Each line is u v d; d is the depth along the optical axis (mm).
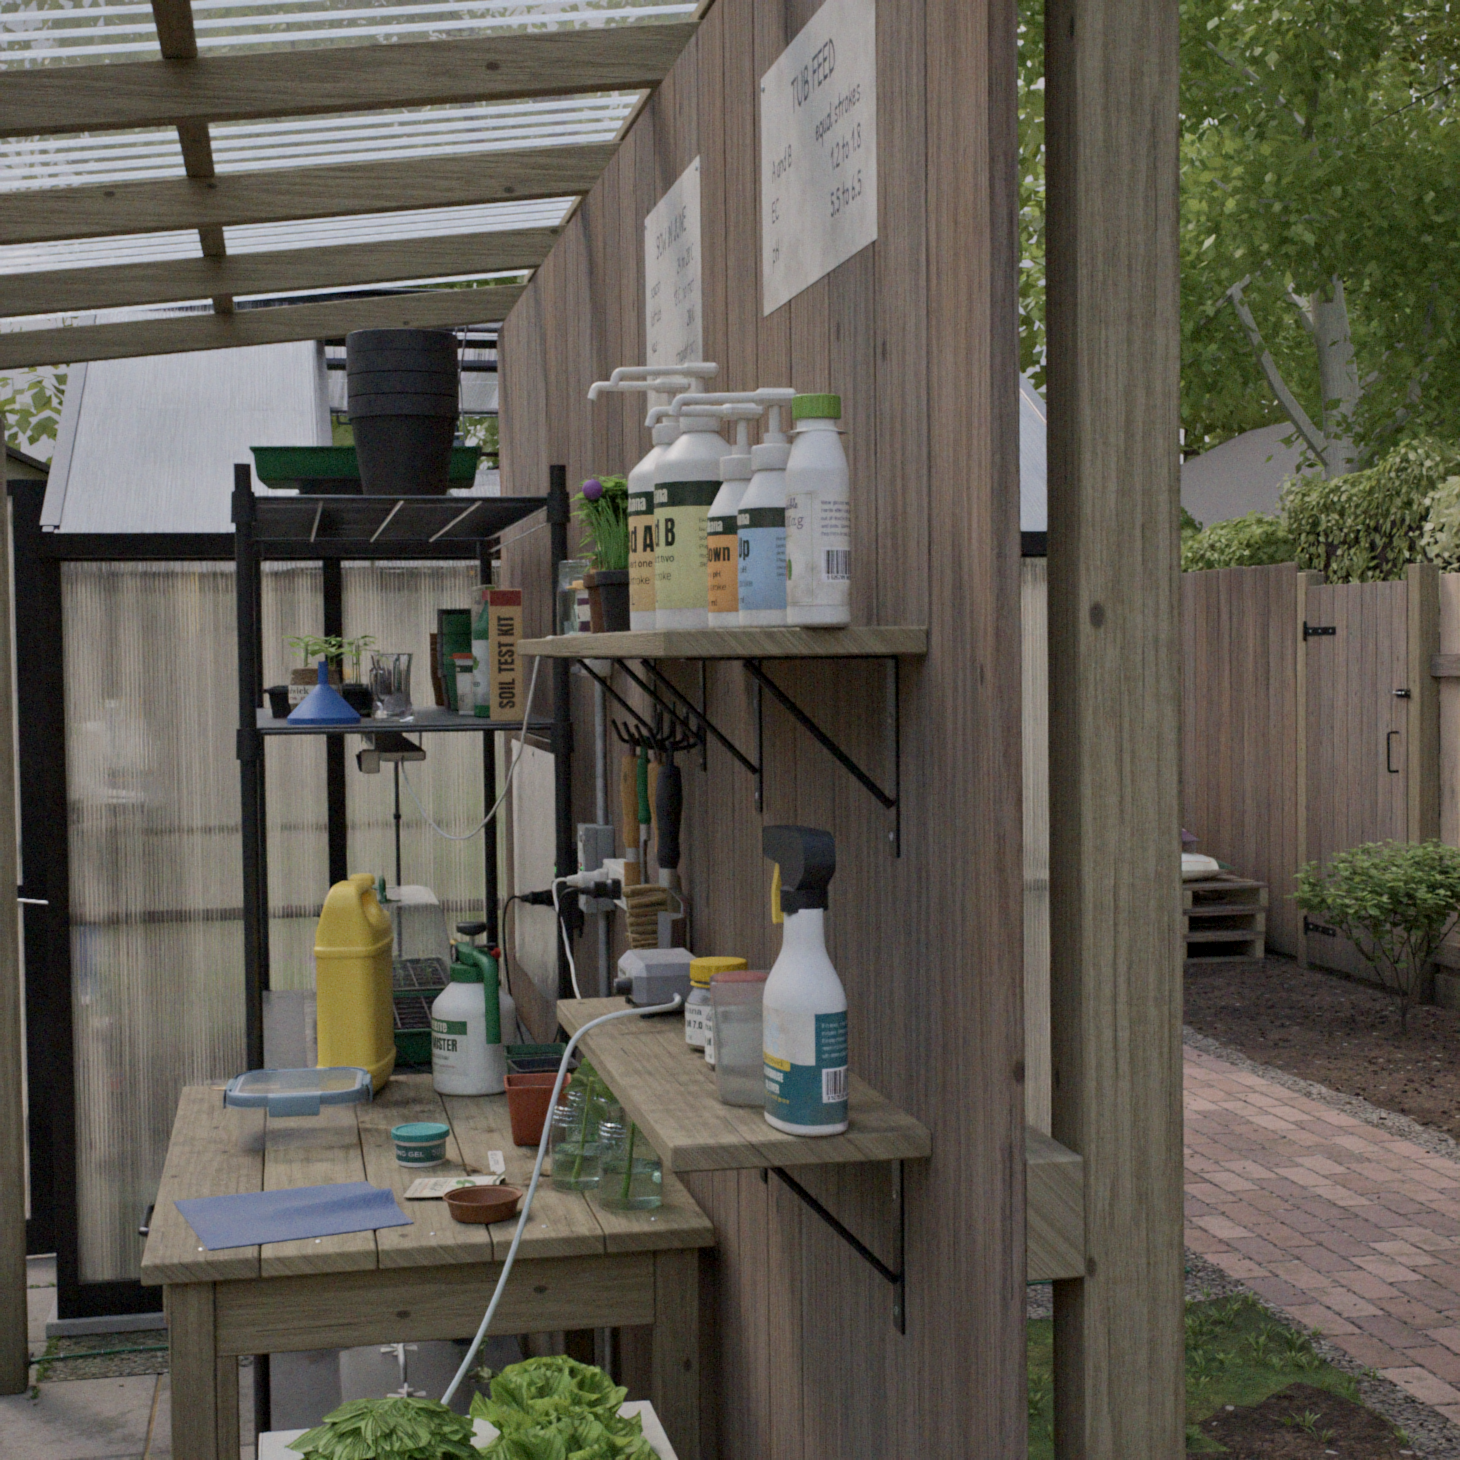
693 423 1986
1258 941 10062
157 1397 4362
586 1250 2276
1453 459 11344
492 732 4423
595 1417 1865
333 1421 1804
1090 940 1430
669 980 2048
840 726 1803
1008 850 1418
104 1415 4247
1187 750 11159
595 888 2789
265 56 2547
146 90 2522
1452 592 8682
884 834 1677
